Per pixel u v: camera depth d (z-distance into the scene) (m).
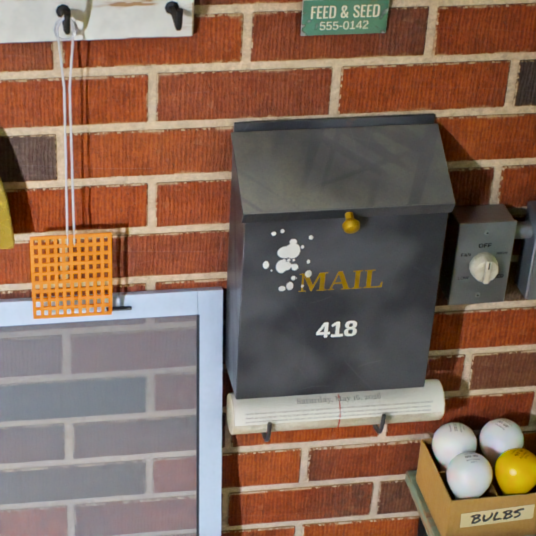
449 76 1.827
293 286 1.851
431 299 1.893
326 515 2.202
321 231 1.812
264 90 1.801
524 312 2.045
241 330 1.877
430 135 1.844
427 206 1.804
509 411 2.141
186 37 1.748
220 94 1.796
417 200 1.803
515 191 1.933
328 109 1.829
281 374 1.925
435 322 2.032
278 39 1.767
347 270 1.850
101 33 1.710
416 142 1.838
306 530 2.213
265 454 2.120
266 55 1.776
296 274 1.842
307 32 1.759
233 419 1.981
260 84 1.796
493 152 1.896
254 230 1.798
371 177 1.811
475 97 1.848
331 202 1.791
